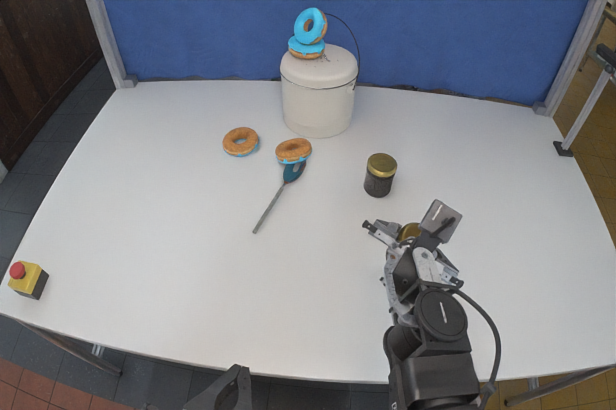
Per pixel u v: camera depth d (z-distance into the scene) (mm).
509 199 837
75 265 716
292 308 670
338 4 929
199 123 1014
